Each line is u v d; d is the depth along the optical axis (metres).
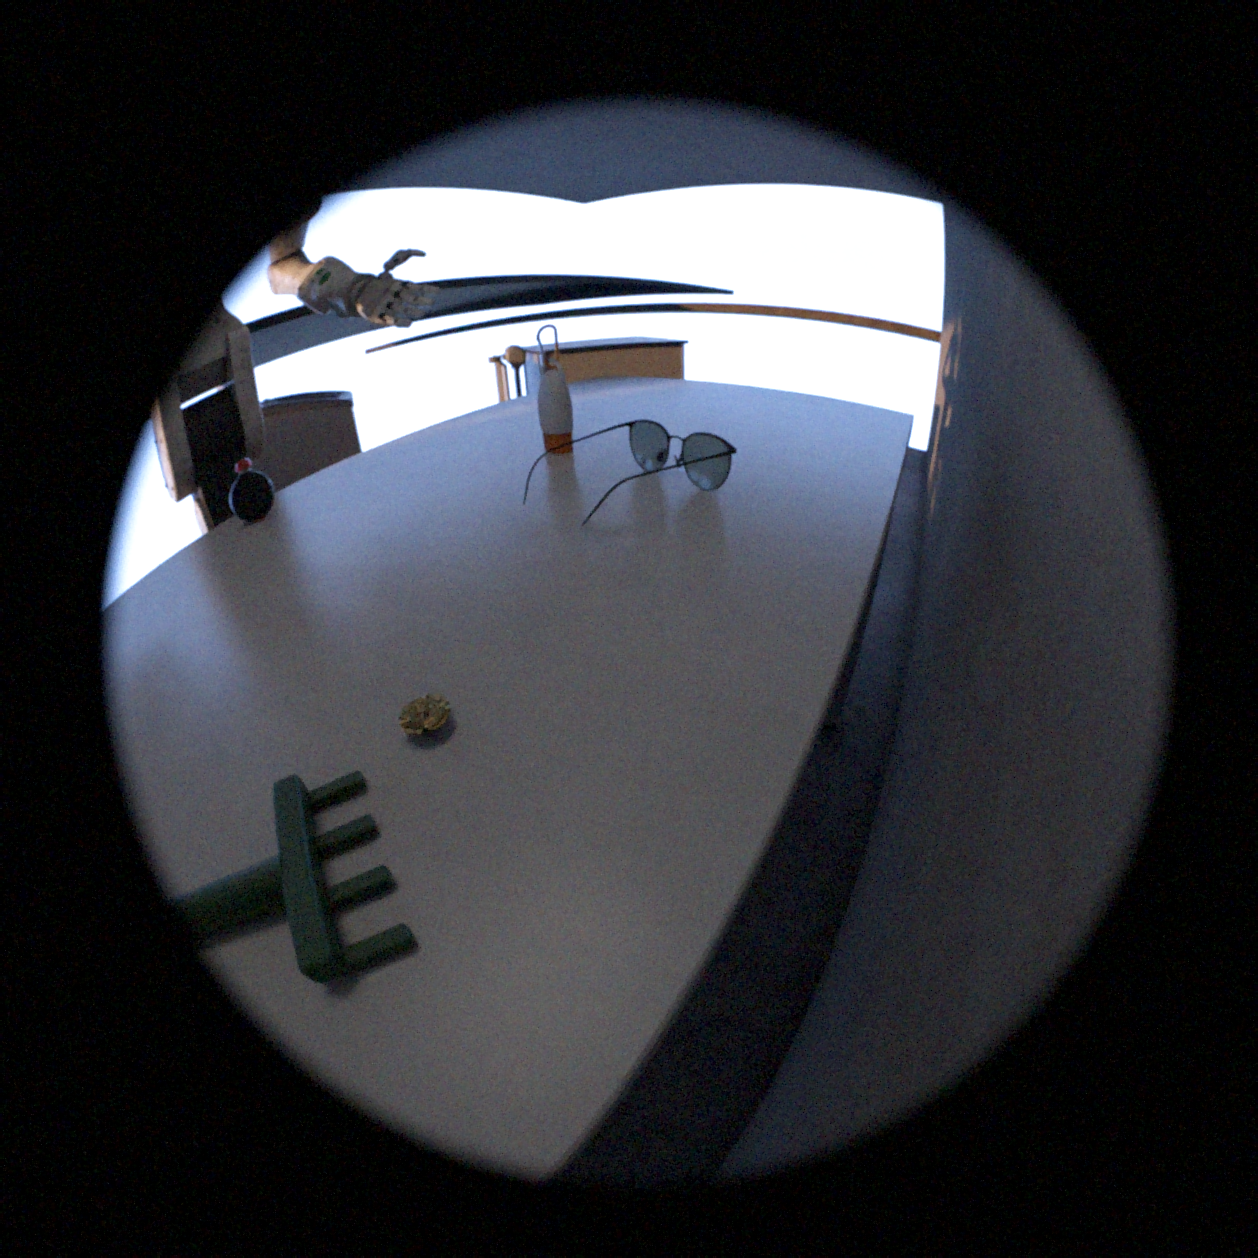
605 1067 0.098
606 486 0.426
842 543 0.328
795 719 0.199
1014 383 0.512
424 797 0.171
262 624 0.274
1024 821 0.251
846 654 0.247
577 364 1.220
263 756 0.183
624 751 0.189
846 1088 0.297
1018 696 0.346
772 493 0.405
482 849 0.155
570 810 0.168
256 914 0.116
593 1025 0.108
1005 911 0.220
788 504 0.385
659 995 0.115
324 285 0.538
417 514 0.403
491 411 0.792
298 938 0.105
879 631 1.594
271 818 0.157
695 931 0.131
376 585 0.304
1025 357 0.440
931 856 0.450
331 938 0.112
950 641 0.776
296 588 0.311
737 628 0.251
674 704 0.209
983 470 0.741
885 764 1.147
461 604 0.278
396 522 0.393
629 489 0.417
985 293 0.748
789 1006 0.712
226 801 0.160
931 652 0.983
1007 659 0.408
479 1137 0.078
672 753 0.188
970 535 0.791
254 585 0.323
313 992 0.105
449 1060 0.096
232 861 0.137
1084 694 0.216
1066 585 0.281
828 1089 0.338
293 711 0.208
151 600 0.330
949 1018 0.212
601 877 0.147
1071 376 0.273
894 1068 0.238
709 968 0.790
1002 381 0.601
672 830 0.160
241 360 0.518
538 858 0.152
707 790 0.173
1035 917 0.179
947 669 0.735
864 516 0.368
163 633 0.276
